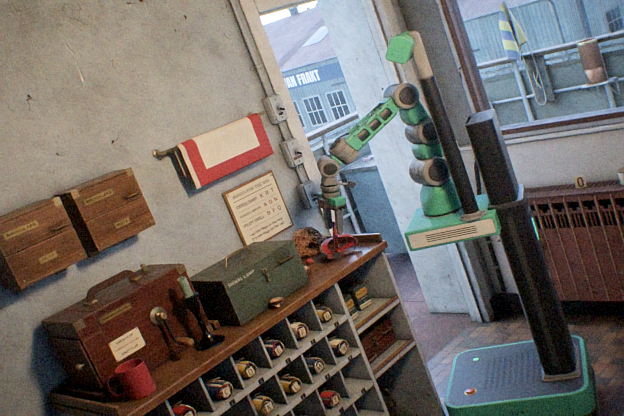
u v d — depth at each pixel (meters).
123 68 2.558
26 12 2.333
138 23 2.614
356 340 2.696
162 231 2.615
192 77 2.757
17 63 2.300
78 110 2.429
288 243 2.573
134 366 2.158
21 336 2.242
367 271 2.920
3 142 2.251
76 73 2.435
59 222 2.220
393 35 3.592
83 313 2.174
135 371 2.083
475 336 3.866
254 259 2.495
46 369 2.287
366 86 3.913
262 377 2.379
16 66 2.297
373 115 2.618
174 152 2.676
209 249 2.749
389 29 3.584
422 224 2.700
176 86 2.704
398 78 3.659
